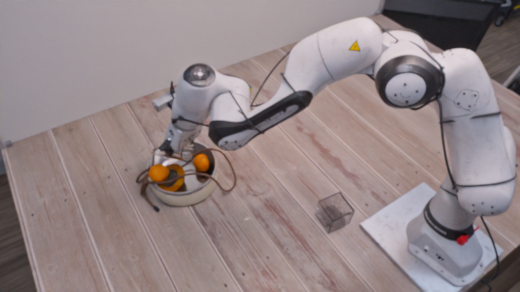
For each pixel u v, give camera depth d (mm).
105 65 1311
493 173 742
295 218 1130
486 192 740
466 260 962
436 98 688
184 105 835
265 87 1553
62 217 1108
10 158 1254
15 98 1207
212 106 846
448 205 907
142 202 1152
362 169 1269
